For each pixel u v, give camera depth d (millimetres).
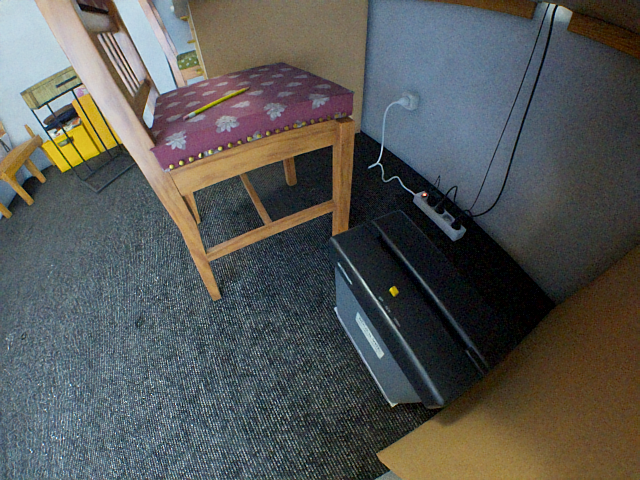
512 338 290
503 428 220
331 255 437
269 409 524
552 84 419
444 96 745
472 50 563
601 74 307
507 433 203
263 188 1016
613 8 151
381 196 959
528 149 562
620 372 132
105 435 454
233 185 1043
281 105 392
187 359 596
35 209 1105
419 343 299
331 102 426
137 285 742
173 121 394
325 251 803
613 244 420
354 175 1049
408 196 957
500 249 781
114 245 862
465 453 225
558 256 585
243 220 905
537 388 249
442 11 566
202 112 405
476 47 547
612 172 374
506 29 442
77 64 196
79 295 718
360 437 480
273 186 1021
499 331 298
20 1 637
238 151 416
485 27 488
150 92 512
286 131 432
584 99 367
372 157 1138
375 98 1086
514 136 585
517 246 720
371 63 986
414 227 421
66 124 1298
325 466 444
